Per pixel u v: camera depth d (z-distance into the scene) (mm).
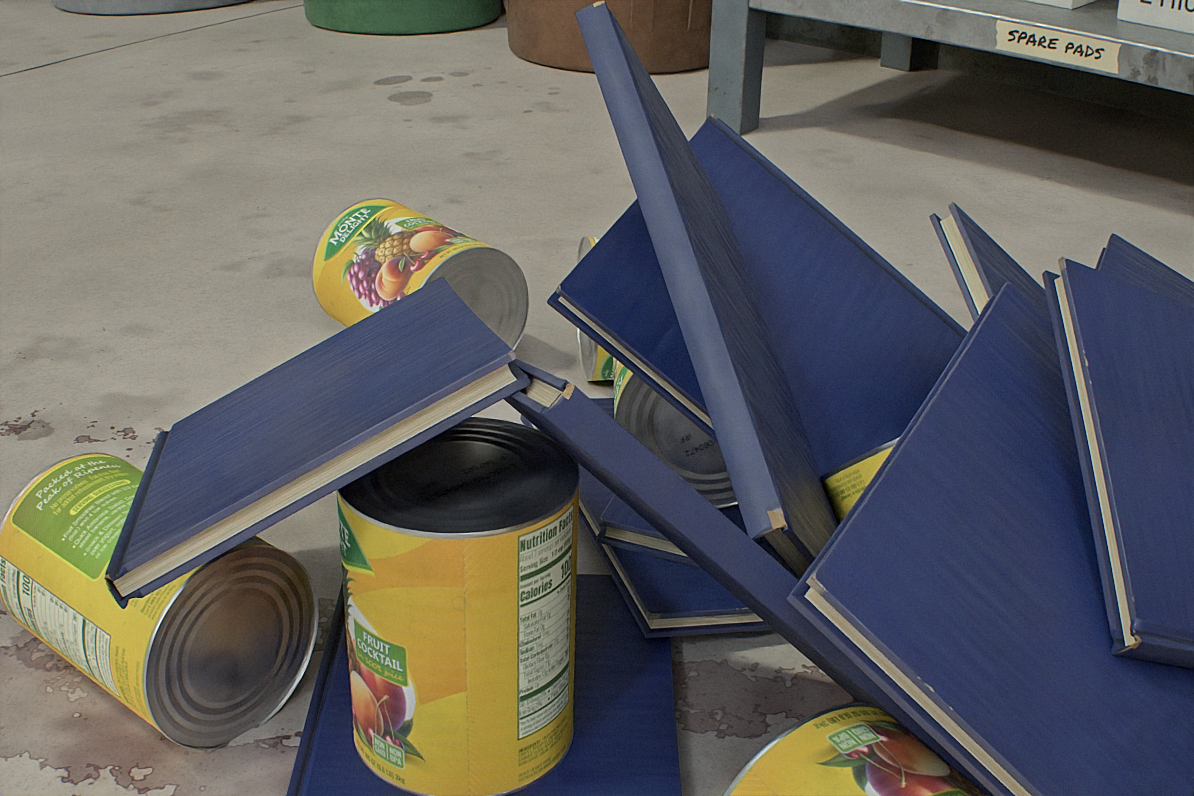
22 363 777
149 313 842
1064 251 988
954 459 402
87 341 805
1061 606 390
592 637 547
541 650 449
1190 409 438
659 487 363
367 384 450
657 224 416
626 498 444
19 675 529
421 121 1230
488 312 753
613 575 577
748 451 383
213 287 880
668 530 418
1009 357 452
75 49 1508
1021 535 399
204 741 491
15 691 520
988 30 1049
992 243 536
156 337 811
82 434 704
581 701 512
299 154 1137
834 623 350
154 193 1046
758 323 508
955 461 402
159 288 878
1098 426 413
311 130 1201
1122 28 1031
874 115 1300
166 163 1115
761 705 530
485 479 444
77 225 983
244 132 1195
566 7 1371
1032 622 378
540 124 1228
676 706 528
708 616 551
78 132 1201
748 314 486
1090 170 1178
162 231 971
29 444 693
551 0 1375
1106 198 1108
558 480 446
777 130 1236
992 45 1052
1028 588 386
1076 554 408
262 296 868
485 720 450
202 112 1256
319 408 452
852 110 1312
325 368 513
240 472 423
